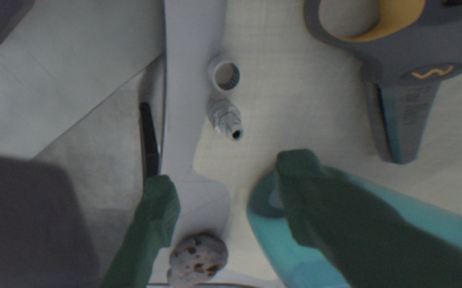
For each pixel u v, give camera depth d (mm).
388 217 70
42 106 402
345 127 196
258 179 246
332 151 206
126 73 341
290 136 214
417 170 198
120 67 340
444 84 174
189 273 298
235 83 205
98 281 1531
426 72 161
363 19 166
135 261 106
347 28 169
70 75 368
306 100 196
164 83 261
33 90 396
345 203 76
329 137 202
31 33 360
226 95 228
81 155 1176
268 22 184
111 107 1039
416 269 60
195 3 206
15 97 410
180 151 270
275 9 178
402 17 155
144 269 105
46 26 349
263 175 241
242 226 276
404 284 58
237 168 251
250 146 236
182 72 237
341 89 185
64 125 403
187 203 293
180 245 303
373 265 61
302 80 191
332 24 170
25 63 382
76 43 346
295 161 92
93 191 1237
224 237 292
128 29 316
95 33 333
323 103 193
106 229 1314
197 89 238
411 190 205
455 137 185
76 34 341
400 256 62
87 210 1299
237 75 204
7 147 456
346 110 190
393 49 160
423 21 154
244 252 291
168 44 231
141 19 306
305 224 78
